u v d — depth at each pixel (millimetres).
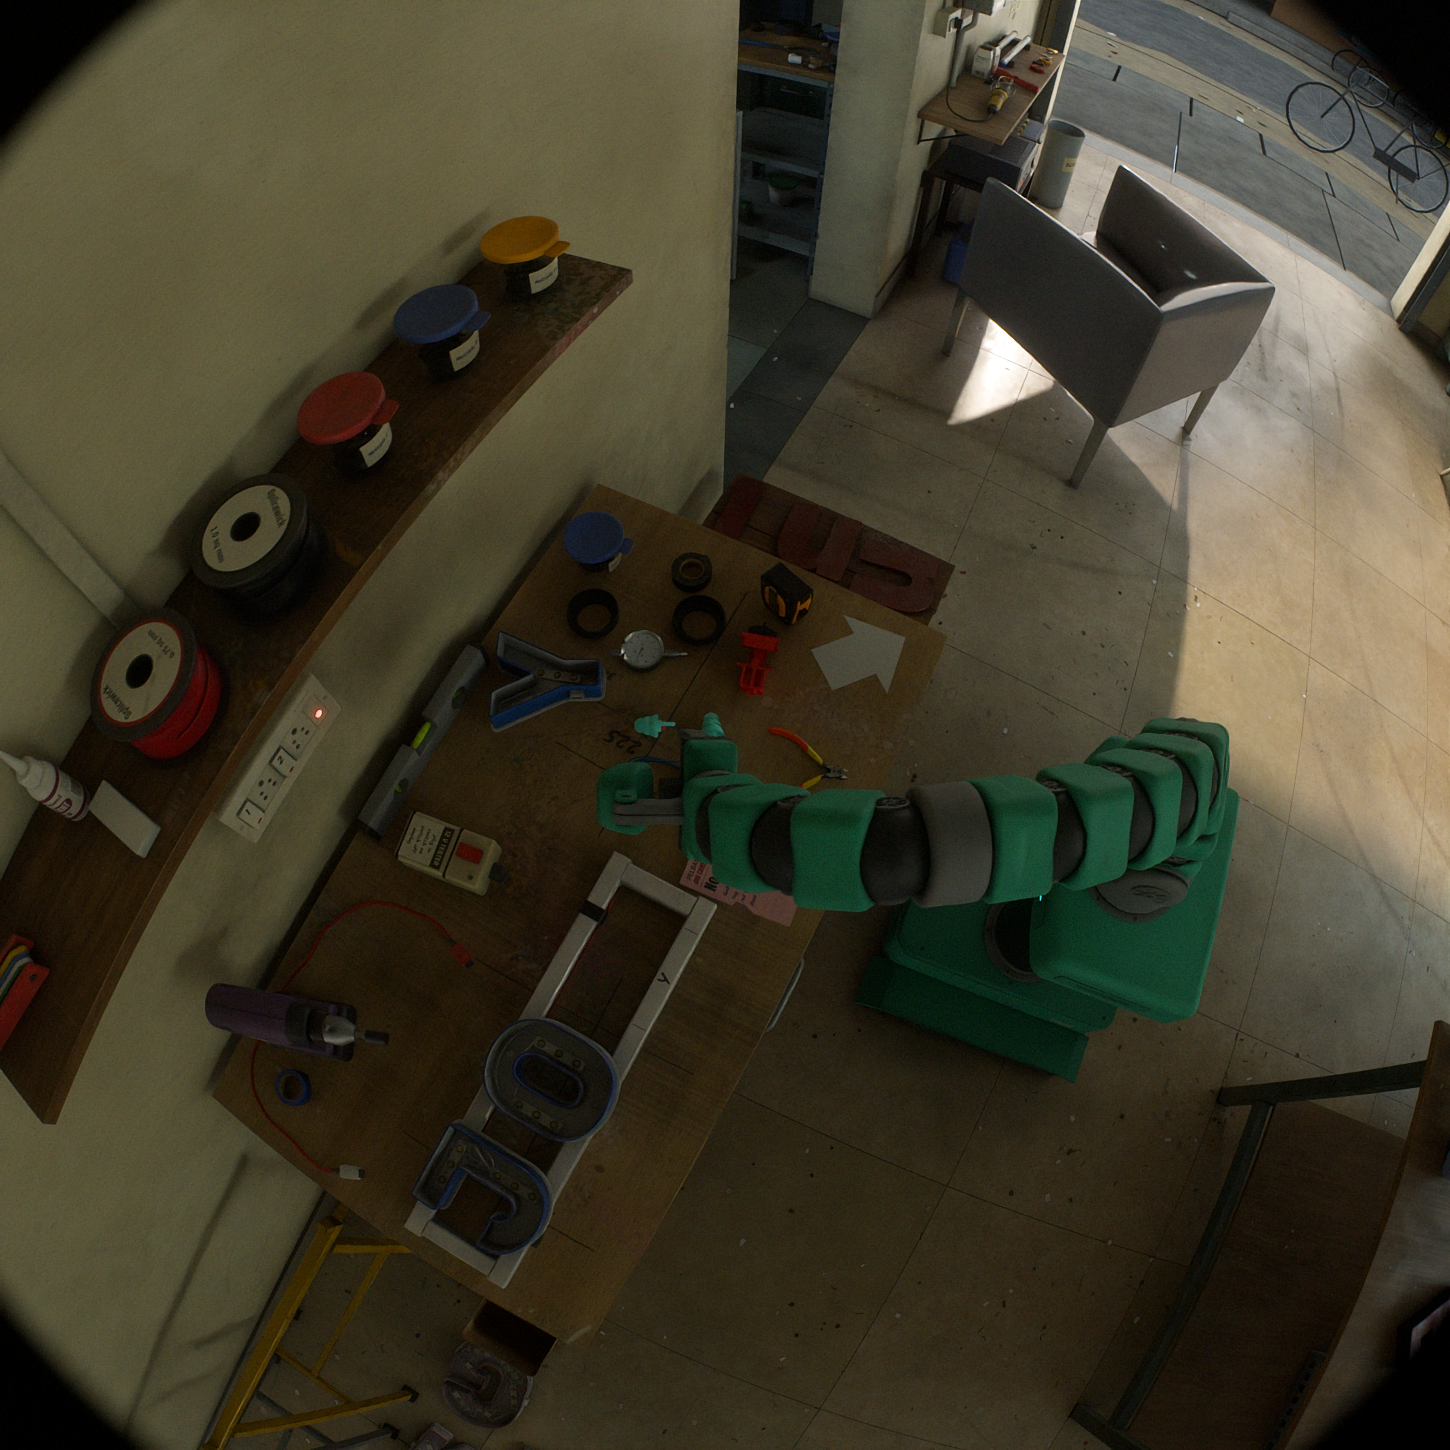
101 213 352
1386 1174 1307
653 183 1000
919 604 1653
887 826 588
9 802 488
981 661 2076
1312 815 1916
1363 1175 1315
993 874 589
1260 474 2429
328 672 889
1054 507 2295
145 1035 753
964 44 1988
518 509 1143
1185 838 665
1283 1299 1210
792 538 1710
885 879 585
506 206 764
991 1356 1385
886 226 2247
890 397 2450
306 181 509
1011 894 593
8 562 418
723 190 1196
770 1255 1502
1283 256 3181
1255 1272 1250
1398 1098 1569
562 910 1028
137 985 721
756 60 1949
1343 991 1710
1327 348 2844
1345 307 3052
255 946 940
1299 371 2727
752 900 1039
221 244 471
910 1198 1554
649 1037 967
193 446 556
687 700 1148
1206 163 3601
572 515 1315
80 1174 661
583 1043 933
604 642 1182
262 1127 886
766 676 1166
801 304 2632
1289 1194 1320
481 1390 1305
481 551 1102
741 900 1039
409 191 624
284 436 656
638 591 1217
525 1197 849
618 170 908
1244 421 2539
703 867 1050
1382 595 2250
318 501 642
